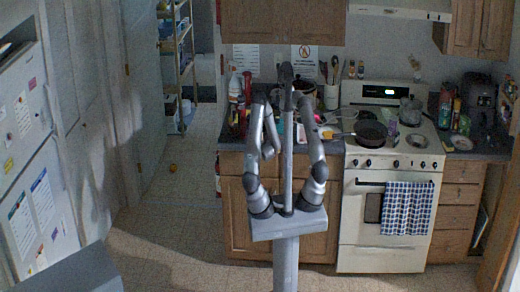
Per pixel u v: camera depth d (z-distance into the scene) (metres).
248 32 3.009
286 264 2.684
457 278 3.226
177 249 3.655
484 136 2.988
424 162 2.853
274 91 3.146
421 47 3.202
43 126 2.559
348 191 3.009
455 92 3.303
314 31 2.950
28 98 2.366
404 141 2.962
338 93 3.321
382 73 3.330
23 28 2.479
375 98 3.339
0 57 2.292
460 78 3.251
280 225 2.515
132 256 3.586
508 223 2.693
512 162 2.702
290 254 2.657
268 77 3.457
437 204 2.972
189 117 5.445
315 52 3.331
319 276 3.378
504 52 2.794
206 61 5.664
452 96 3.091
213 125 5.273
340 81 3.372
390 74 3.324
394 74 3.319
